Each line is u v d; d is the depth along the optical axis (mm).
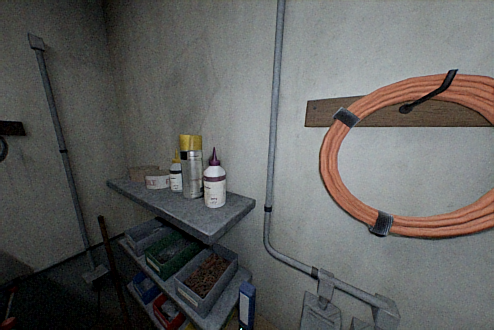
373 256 316
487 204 180
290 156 375
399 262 294
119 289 923
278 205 417
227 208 382
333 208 342
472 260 243
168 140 654
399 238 288
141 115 745
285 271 443
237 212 364
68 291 800
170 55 551
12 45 576
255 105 402
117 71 802
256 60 379
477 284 244
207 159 541
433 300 277
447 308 268
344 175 319
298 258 412
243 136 440
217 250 555
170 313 567
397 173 273
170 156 668
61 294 778
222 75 443
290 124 361
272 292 484
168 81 584
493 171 217
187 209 369
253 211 468
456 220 191
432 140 244
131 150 881
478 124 206
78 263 819
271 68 362
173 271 489
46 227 706
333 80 300
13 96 591
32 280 691
